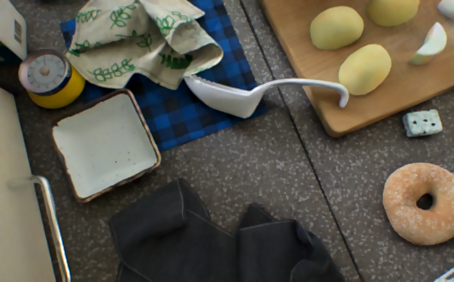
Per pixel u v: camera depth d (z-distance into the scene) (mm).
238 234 393
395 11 430
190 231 406
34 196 411
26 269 356
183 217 384
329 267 391
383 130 438
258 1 482
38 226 397
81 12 477
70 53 451
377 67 405
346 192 420
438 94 439
